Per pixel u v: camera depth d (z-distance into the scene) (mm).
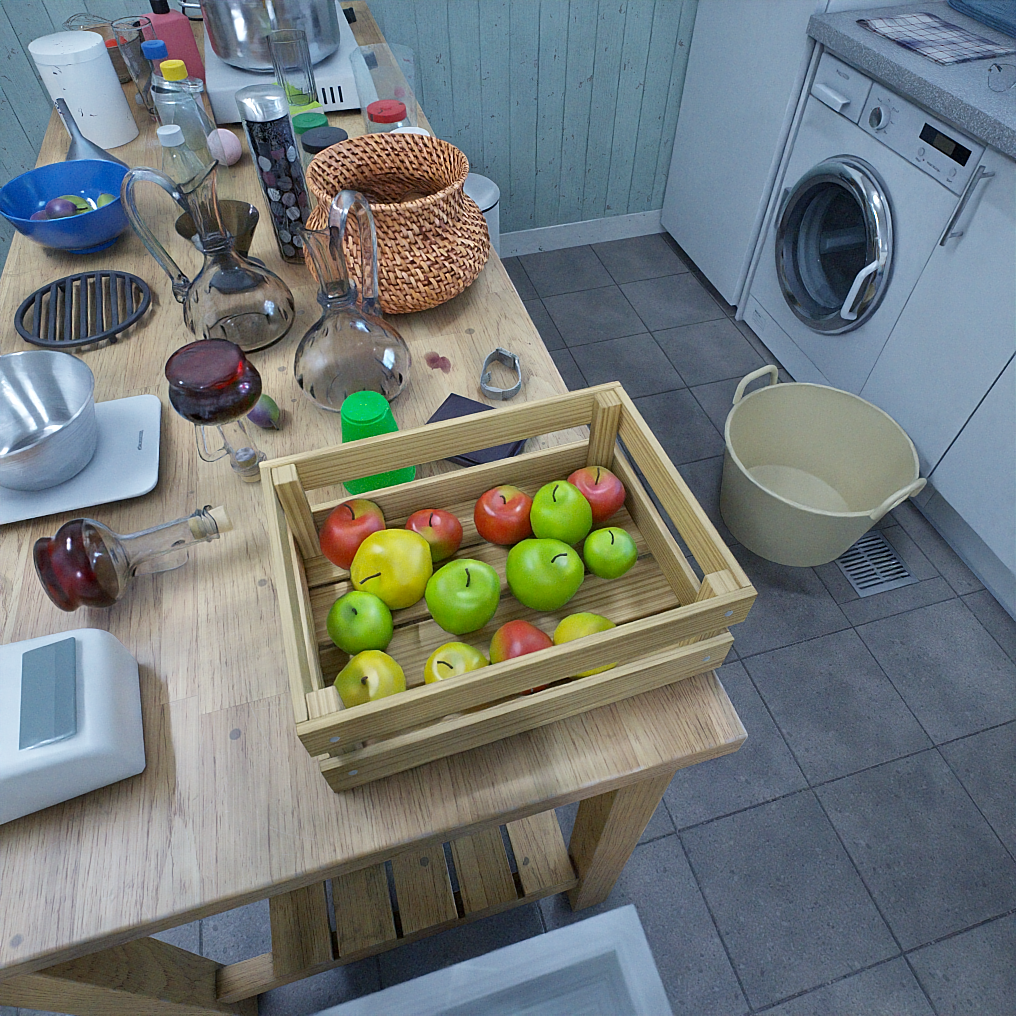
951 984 1200
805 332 2082
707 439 2044
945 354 1602
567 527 659
